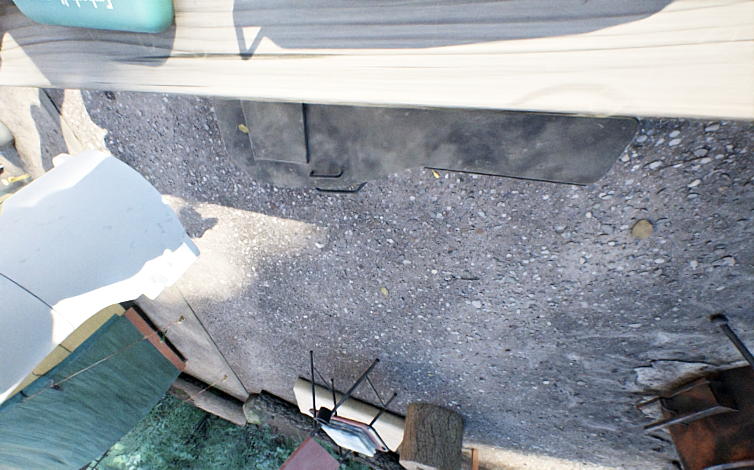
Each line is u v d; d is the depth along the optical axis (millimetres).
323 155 859
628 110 125
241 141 938
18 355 223
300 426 3512
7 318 213
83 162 281
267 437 6300
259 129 865
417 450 1937
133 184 283
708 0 98
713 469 938
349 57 150
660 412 1252
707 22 101
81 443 3198
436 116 674
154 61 195
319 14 142
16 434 2616
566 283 991
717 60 106
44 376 2489
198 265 1953
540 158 654
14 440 2647
